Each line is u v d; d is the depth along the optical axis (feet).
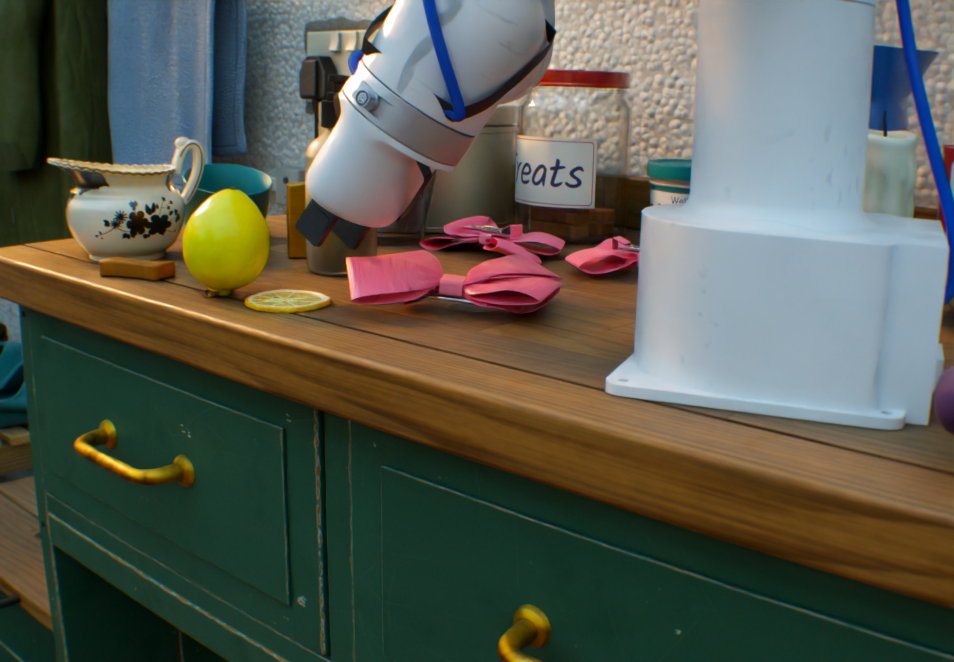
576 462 1.396
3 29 4.657
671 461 1.297
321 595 1.974
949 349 1.810
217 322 1.893
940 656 1.179
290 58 4.250
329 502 1.920
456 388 1.523
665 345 1.500
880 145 2.007
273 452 1.977
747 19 1.400
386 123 1.784
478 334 1.832
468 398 1.506
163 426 2.233
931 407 1.460
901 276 1.348
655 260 1.508
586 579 1.522
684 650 1.426
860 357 1.357
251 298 2.031
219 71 4.220
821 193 1.427
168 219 2.448
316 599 1.982
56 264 2.410
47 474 2.708
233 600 2.181
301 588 2.008
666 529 1.428
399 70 1.761
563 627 1.566
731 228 1.422
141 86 4.445
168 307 1.999
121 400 2.340
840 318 1.357
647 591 1.453
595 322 1.950
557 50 3.384
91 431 2.364
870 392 1.363
